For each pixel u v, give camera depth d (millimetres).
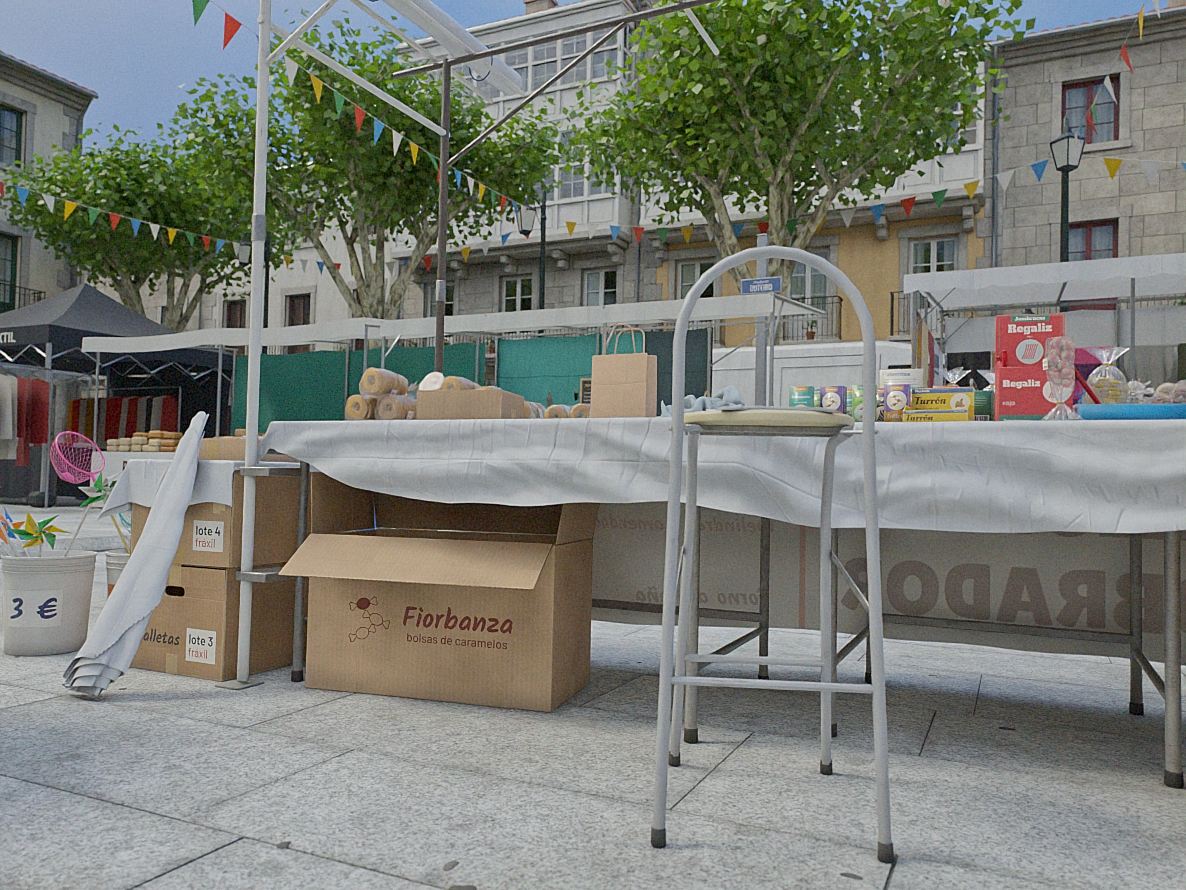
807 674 2868
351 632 2510
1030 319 2303
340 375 12589
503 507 2761
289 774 1819
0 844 1463
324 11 2531
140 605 2428
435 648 2435
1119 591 2569
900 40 11108
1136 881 1416
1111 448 1880
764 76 12793
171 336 10627
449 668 2420
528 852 1464
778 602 2947
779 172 12661
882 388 2421
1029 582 2662
